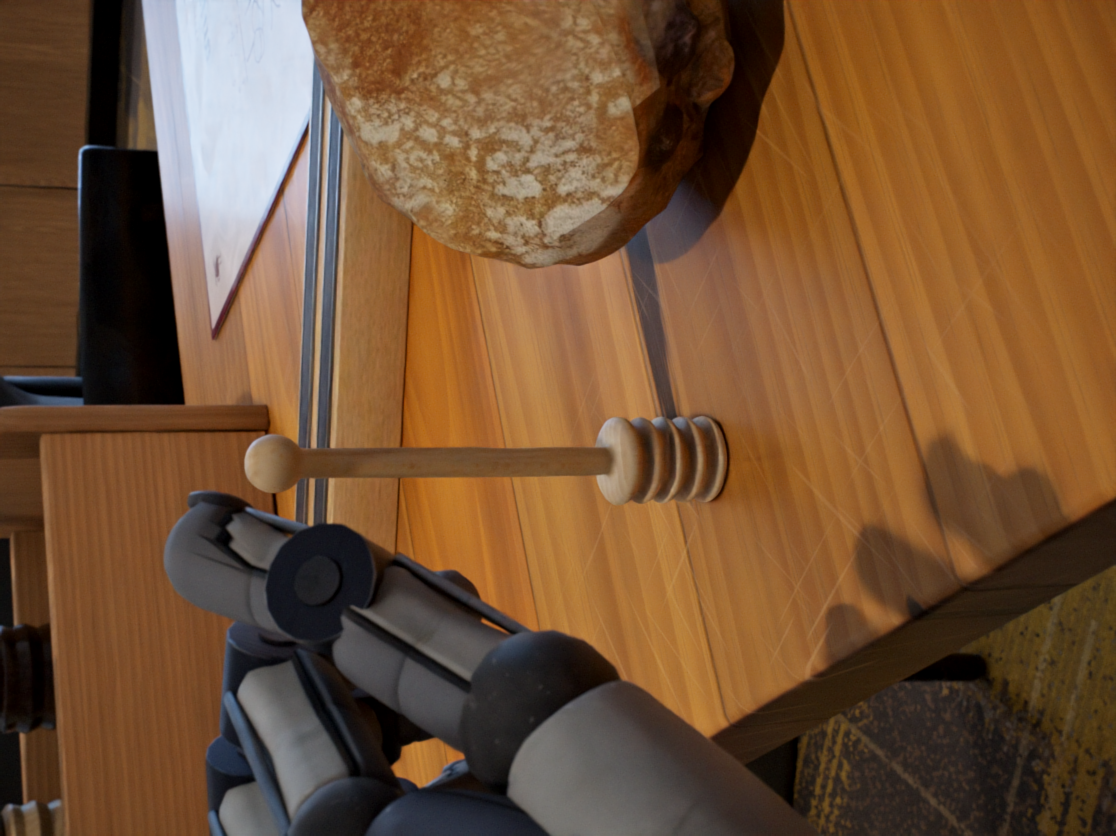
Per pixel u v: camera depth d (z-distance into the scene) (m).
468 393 0.530
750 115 0.369
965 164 0.301
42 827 0.696
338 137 0.569
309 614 0.219
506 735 0.202
